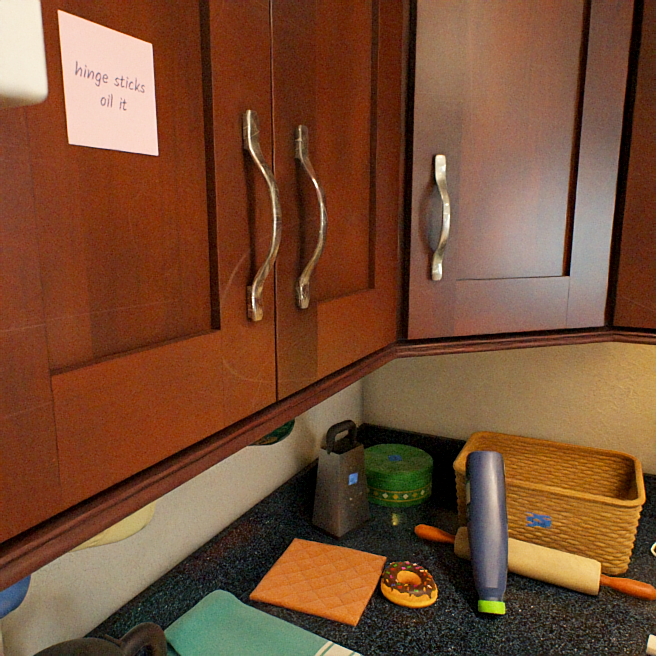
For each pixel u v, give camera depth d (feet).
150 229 1.384
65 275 1.186
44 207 1.131
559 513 3.652
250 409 1.773
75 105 1.170
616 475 4.203
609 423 4.364
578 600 3.361
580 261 3.122
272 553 3.824
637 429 4.281
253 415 1.863
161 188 1.405
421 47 2.644
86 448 1.231
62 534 1.205
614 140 3.051
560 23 2.872
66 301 1.193
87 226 1.223
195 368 1.525
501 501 3.344
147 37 1.327
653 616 3.230
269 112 1.729
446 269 2.884
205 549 3.294
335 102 2.164
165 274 1.442
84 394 1.214
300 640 2.997
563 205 3.065
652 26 2.962
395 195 2.701
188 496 3.198
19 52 0.545
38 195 1.117
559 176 3.026
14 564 1.107
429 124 2.722
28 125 1.087
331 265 2.248
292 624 3.137
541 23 2.841
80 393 1.205
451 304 2.927
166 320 1.459
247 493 3.722
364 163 2.440
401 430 5.143
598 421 4.398
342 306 2.293
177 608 3.101
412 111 2.701
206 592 3.319
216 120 1.516
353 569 3.613
